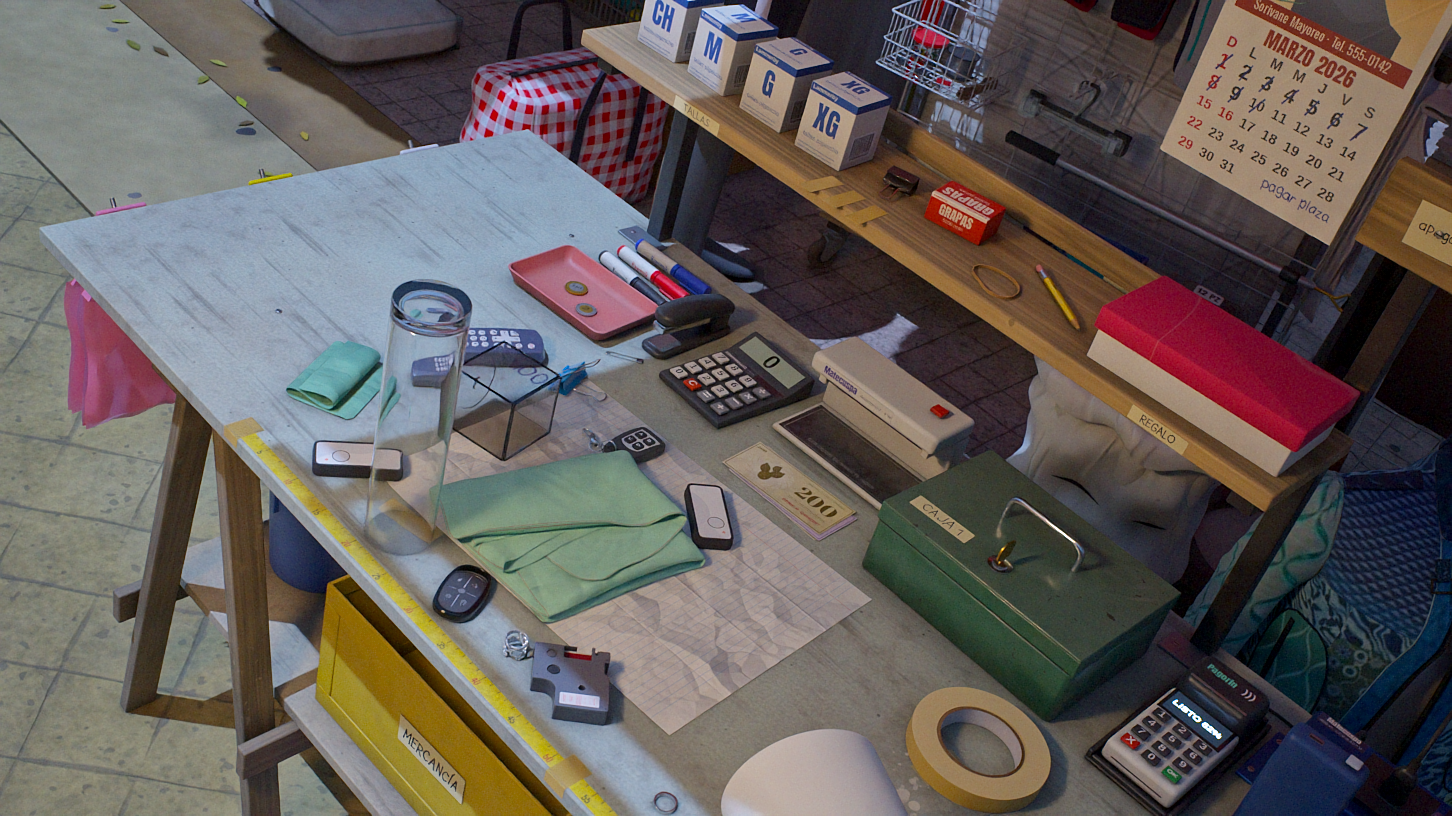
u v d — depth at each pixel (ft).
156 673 6.858
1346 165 4.185
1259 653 6.629
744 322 6.124
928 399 5.387
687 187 9.957
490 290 5.881
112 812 6.524
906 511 4.889
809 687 4.563
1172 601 4.861
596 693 4.260
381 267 5.832
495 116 10.573
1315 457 4.386
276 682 6.170
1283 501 4.747
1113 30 10.588
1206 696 4.724
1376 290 9.809
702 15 5.395
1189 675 4.762
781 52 5.236
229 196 5.983
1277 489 4.202
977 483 5.105
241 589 5.726
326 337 5.395
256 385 5.092
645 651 4.520
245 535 5.638
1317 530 6.231
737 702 4.445
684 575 4.828
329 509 4.696
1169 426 4.338
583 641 4.494
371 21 12.562
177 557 6.254
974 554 4.793
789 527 5.148
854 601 4.918
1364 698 6.319
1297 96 4.227
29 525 7.729
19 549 7.585
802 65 5.187
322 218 6.012
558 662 4.322
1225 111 4.388
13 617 7.237
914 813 4.263
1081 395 7.719
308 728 6.026
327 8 12.521
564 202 6.563
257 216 5.915
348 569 4.567
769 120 5.306
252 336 5.301
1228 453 4.293
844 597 4.923
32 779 6.561
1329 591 6.279
